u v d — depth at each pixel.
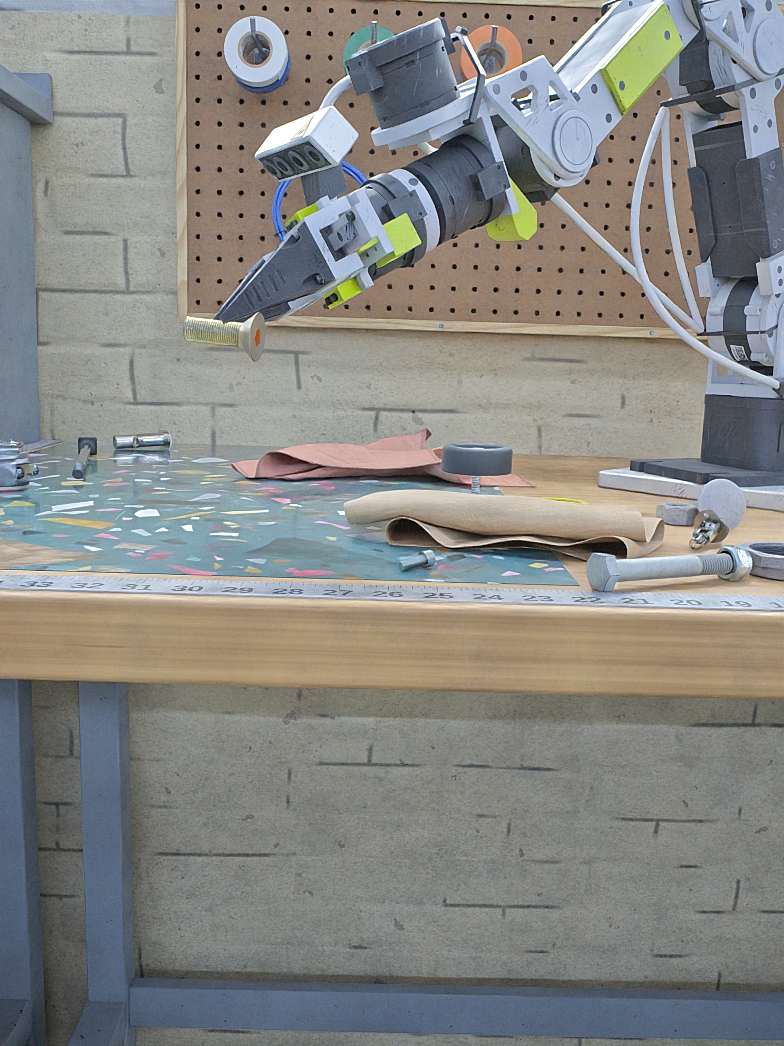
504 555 0.595
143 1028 1.359
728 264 0.860
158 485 0.843
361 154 1.122
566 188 1.130
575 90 0.680
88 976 1.242
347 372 1.195
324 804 1.299
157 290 1.176
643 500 0.847
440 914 1.330
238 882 1.319
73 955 1.338
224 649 0.477
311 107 1.112
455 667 0.479
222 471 0.949
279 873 1.317
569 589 0.516
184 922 1.329
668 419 1.208
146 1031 1.360
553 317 1.157
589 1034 1.278
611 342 1.190
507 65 1.035
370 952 1.340
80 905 1.324
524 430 1.209
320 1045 1.366
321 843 1.309
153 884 1.319
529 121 0.647
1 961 1.237
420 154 1.122
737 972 1.349
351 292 0.624
